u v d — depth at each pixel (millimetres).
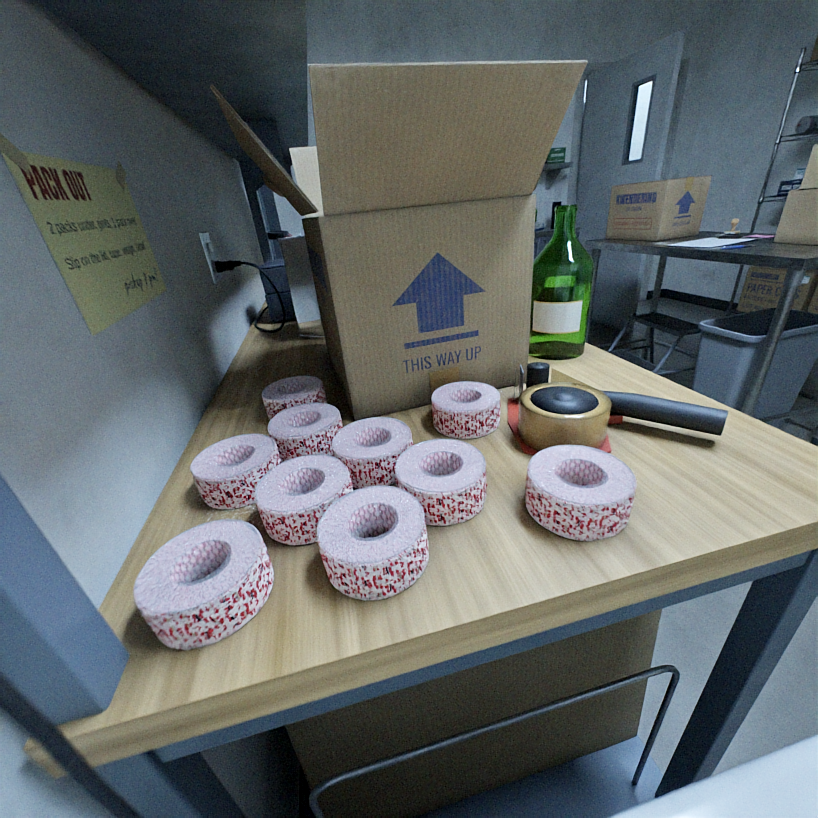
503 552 345
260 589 313
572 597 308
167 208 720
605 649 683
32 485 307
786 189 2839
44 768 255
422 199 479
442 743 514
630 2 3228
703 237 2032
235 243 1283
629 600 329
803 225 1557
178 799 322
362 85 355
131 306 514
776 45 3071
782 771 251
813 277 2777
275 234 1784
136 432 472
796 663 1060
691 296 4178
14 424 302
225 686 266
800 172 2869
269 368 837
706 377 1831
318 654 280
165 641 292
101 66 564
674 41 2617
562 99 420
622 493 340
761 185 3351
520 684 665
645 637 696
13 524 217
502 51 3173
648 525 357
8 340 311
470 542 359
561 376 553
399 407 599
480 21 3057
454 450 422
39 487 314
